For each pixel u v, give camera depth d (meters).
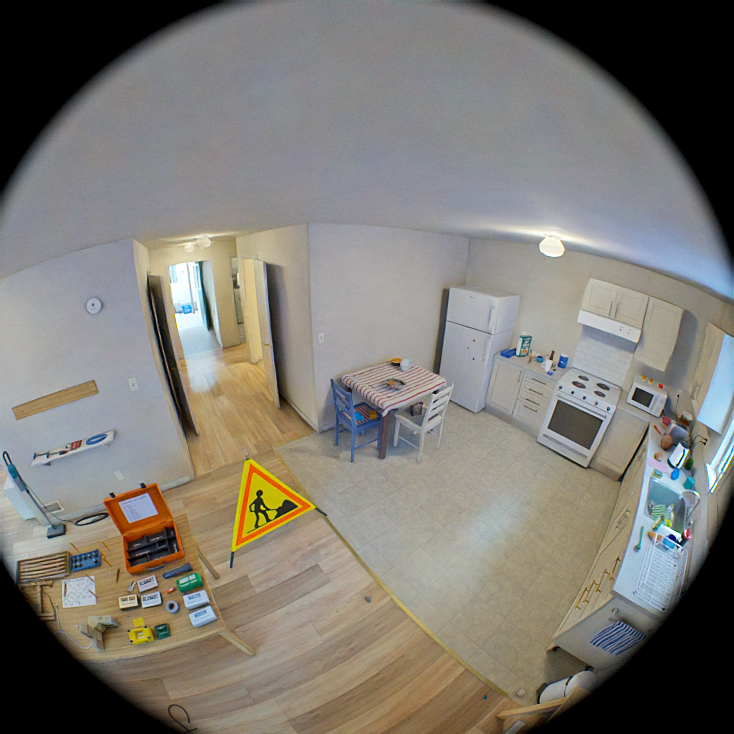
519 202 0.823
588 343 2.900
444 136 0.375
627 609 0.678
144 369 2.058
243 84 0.203
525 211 0.974
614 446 2.401
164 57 0.107
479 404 3.826
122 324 1.828
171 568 1.142
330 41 0.142
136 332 1.922
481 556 1.958
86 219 0.639
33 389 1.431
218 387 4.545
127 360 1.942
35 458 1.479
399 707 0.952
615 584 0.801
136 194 0.570
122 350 1.891
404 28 0.118
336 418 3.147
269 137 0.388
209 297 7.128
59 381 1.590
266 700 0.960
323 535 2.214
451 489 2.665
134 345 1.944
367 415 3.088
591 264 2.605
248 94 0.229
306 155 0.511
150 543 1.222
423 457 3.114
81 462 1.865
